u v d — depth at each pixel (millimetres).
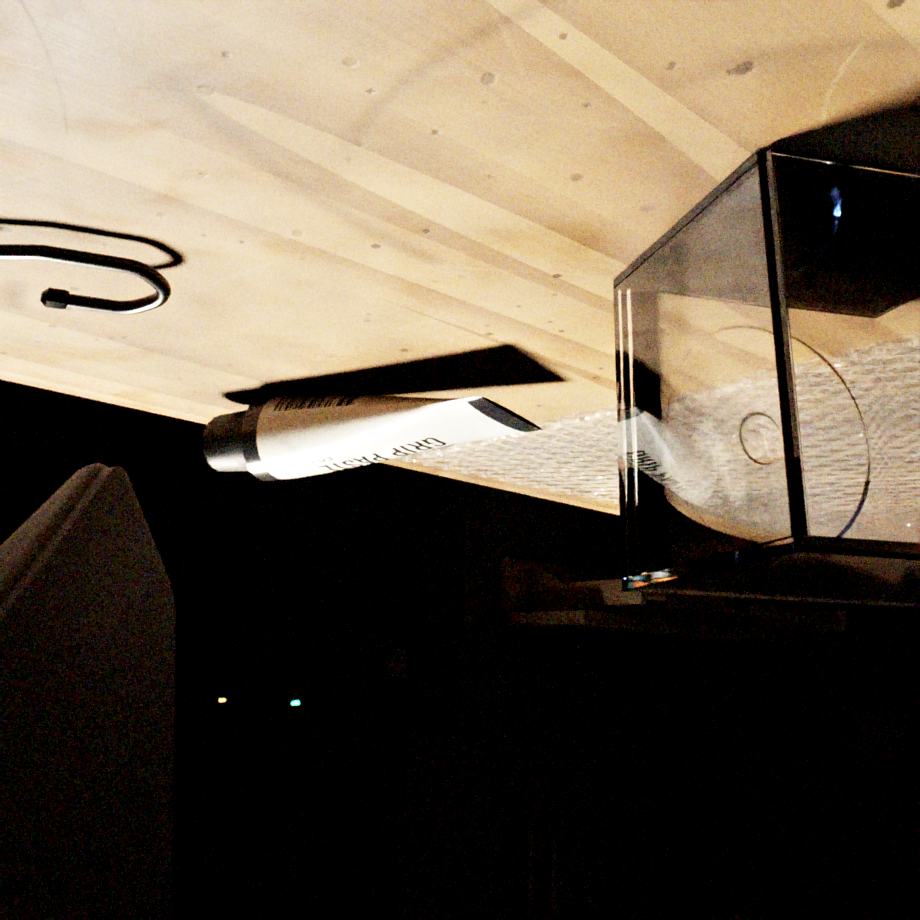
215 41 185
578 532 2254
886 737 2935
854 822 2712
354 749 6617
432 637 2002
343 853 6375
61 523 66
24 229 261
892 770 2916
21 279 293
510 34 180
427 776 1911
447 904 1798
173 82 197
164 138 217
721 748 2404
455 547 2032
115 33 183
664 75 191
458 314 310
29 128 215
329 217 250
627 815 2131
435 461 495
